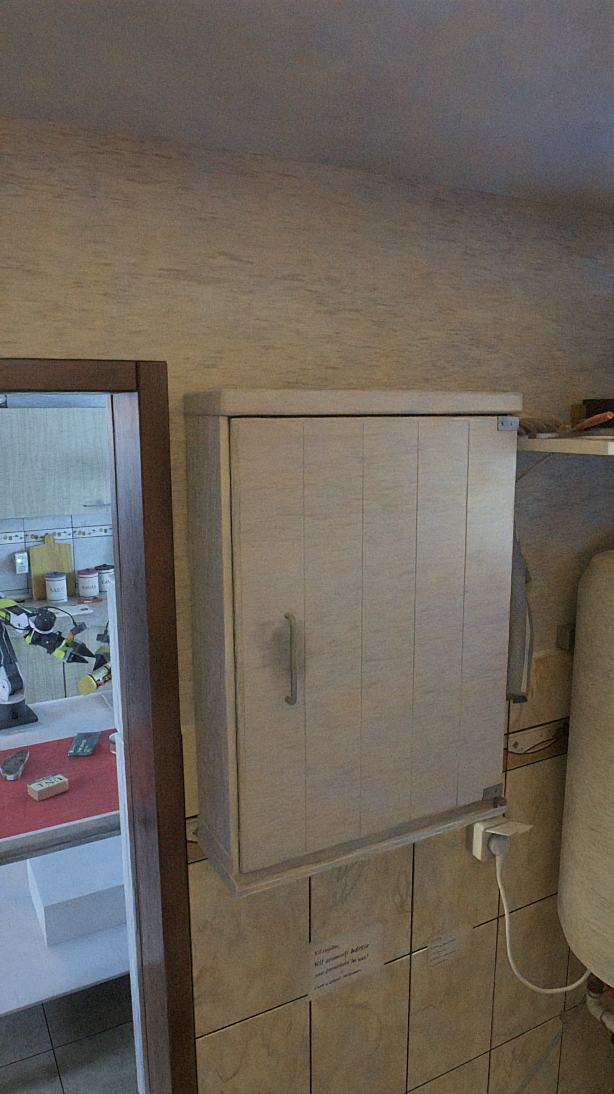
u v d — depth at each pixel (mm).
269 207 987
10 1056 2099
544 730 1371
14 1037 2167
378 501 963
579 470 1322
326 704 973
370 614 984
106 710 2680
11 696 2551
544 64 714
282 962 1175
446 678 1061
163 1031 1123
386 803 1045
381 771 1032
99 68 717
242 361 1002
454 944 1347
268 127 877
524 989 1462
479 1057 1433
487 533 1056
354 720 998
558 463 1296
